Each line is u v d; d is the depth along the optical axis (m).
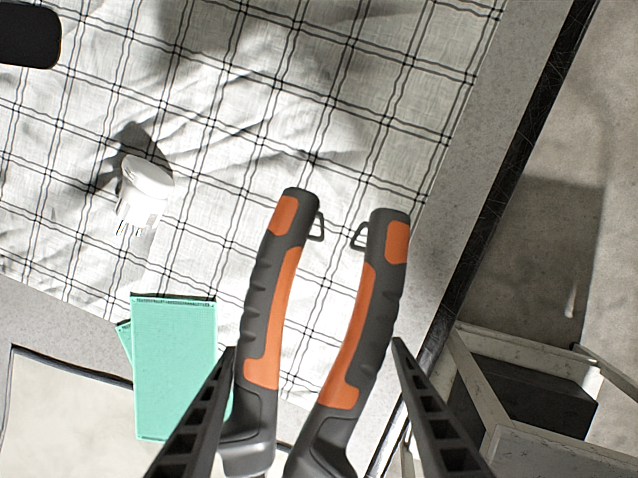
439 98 0.268
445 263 0.284
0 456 0.384
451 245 0.281
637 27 0.891
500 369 0.841
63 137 0.326
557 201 0.970
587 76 0.922
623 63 0.905
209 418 0.116
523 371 0.862
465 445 0.103
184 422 0.115
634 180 0.933
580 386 0.878
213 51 0.292
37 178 0.336
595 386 0.872
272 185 0.298
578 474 0.458
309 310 0.307
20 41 0.319
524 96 0.260
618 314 0.980
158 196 0.290
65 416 0.364
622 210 0.947
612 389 1.006
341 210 0.291
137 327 0.333
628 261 0.959
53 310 0.353
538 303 1.011
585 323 0.997
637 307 0.970
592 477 0.456
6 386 0.375
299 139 0.290
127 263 0.331
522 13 0.253
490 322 1.040
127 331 0.337
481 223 0.276
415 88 0.270
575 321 1.000
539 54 0.255
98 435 0.360
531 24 0.253
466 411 0.831
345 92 0.279
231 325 0.321
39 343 0.360
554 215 0.976
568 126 0.944
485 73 0.262
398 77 0.271
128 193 0.281
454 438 0.109
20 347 0.365
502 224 1.001
